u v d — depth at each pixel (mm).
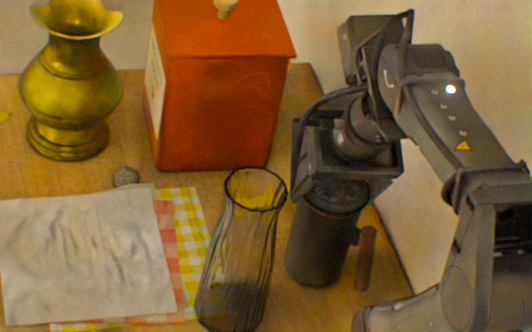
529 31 1108
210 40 1370
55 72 1385
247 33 1393
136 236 1384
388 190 1462
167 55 1369
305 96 1638
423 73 1047
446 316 954
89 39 1354
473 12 1214
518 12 1125
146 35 2099
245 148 1474
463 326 925
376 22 1163
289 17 1787
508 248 940
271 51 1374
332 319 1346
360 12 1512
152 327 1293
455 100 1023
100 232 1379
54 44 1370
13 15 1990
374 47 1134
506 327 928
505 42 1154
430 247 1354
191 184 1470
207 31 1382
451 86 1038
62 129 1422
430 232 1352
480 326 917
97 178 1450
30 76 1407
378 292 1388
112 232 1382
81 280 1320
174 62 1352
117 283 1326
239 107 1421
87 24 1413
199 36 1373
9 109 1516
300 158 1270
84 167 1460
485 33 1193
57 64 1383
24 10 1988
